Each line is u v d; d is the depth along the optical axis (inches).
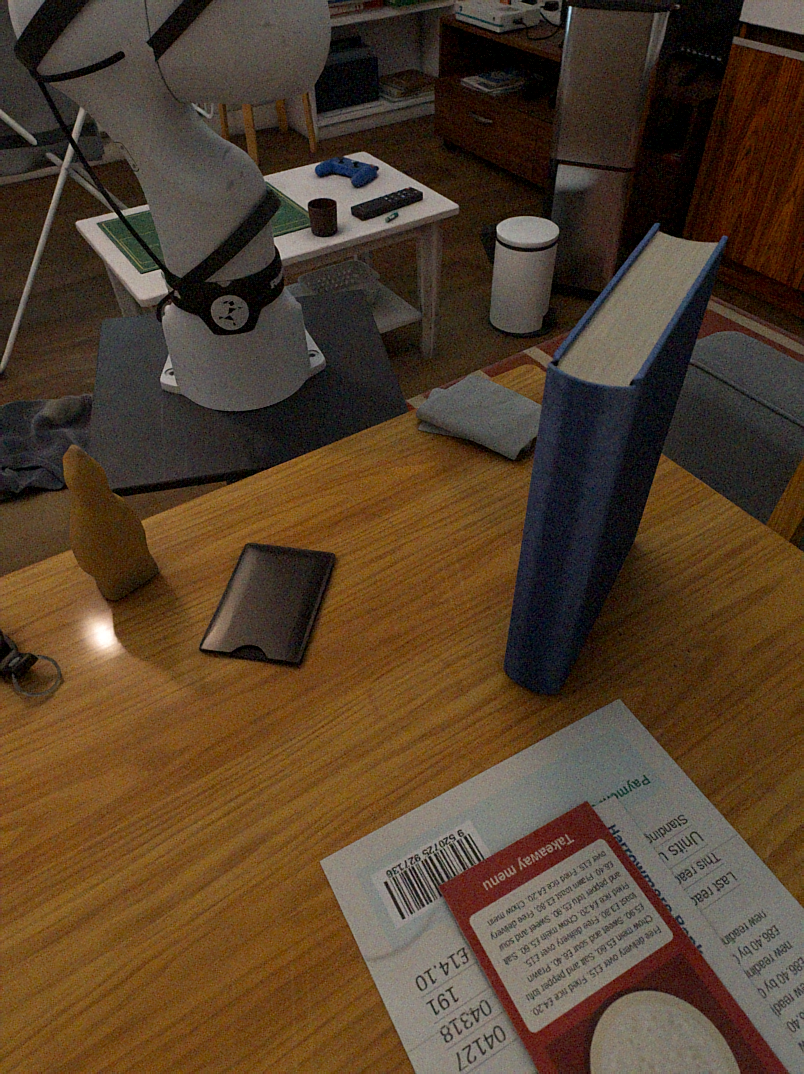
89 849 16.30
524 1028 13.76
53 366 82.45
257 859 16.07
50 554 62.67
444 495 23.97
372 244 69.61
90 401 75.04
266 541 22.67
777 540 22.35
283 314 30.81
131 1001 14.30
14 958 14.86
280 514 23.49
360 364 34.14
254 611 20.49
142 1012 14.17
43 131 69.95
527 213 108.32
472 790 17.03
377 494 24.06
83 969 14.69
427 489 24.19
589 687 18.90
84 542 19.26
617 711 18.39
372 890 15.57
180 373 31.89
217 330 29.49
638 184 84.35
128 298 73.09
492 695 18.79
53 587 21.53
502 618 20.47
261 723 18.35
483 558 22.04
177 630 20.38
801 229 80.15
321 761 17.62
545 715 18.37
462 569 21.75
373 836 16.34
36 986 14.51
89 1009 14.23
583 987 14.20
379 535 22.77
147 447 30.18
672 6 70.39
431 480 24.49
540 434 13.56
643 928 14.89
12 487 65.98
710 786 17.05
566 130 79.04
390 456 25.38
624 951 14.61
